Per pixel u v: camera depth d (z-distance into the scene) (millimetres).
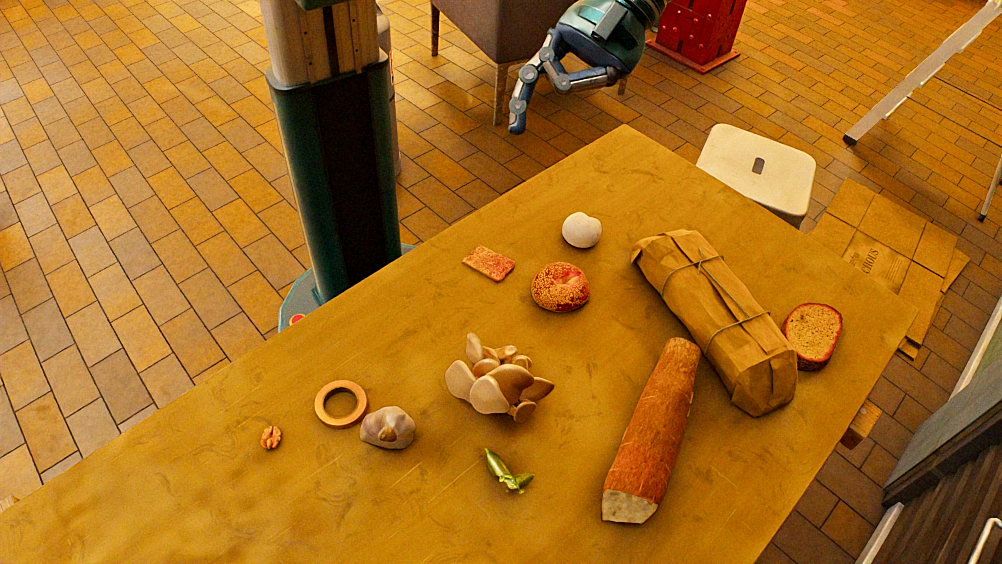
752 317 868
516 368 779
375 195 1348
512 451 804
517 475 764
